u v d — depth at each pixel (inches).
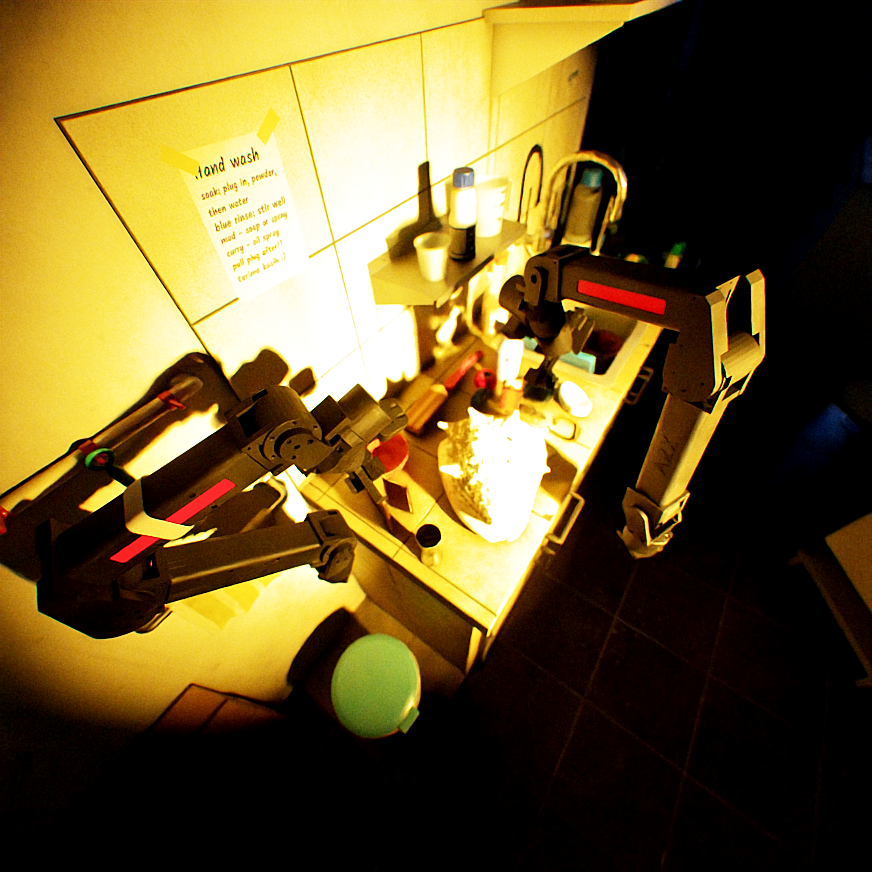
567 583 56.59
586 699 47.70
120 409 17.62
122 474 17.01
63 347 14.97
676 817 40.80
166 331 17.77
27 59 11.36
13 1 10.74
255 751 39.01
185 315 17.92
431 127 25.24
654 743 44.68
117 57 12.79
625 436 72.86
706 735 44.84
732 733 44.81
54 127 12.35
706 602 53.80
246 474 14.81
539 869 39.09
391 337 31.88
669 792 42.03
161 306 17.14
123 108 13.22
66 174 13.02
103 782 27.05
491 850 40.13
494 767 44.23
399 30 20.68
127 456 18.82
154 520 13.52
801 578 55.00
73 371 15.56
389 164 23.74
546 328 23.76
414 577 26.26
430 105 24.34
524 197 40.27
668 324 16.37
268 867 40.37
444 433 33.34
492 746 45.43
